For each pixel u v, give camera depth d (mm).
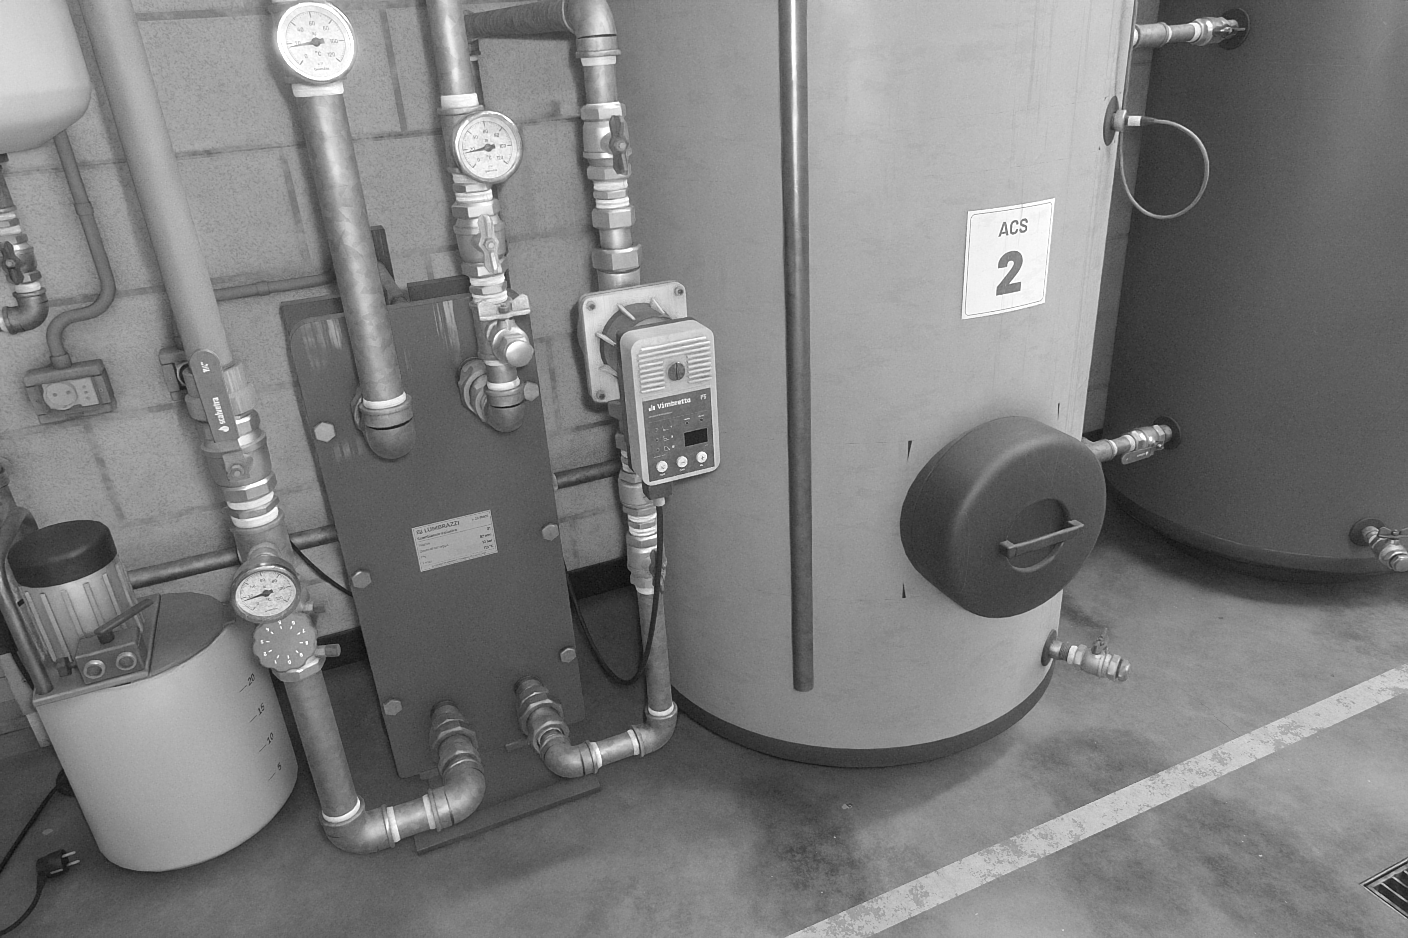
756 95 1073
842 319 1156
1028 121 1089
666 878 1404
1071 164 1151
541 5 1088
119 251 1518
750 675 1440
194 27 1450
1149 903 1319
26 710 1718
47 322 1514
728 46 1065
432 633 1383
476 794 1265
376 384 999
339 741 1152
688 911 1349
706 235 1177
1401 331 1647
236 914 1391
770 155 1095
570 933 1328
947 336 1168
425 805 1237
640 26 1129
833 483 1253
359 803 1201
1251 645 1821
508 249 1767
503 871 1434
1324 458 1772
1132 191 2333
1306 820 1436
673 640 1546
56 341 1506
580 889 1395
